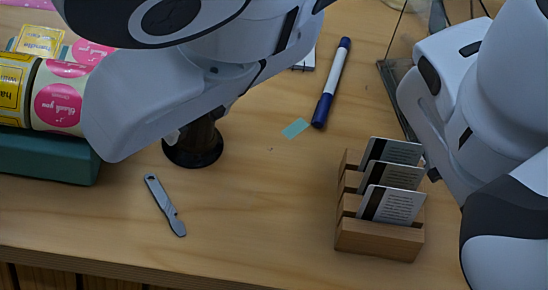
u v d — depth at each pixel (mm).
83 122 568
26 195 793
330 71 936
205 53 521
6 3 942
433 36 600
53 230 774
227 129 876
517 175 443
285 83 927
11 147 765
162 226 793
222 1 423
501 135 522
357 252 802
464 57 583
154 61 546
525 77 461
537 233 397
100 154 571
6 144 765
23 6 942
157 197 806
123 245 775
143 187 817
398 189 744
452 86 566
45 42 844
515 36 455
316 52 964
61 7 399
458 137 562
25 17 933
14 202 787
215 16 432
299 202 832
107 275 785
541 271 401
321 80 938
